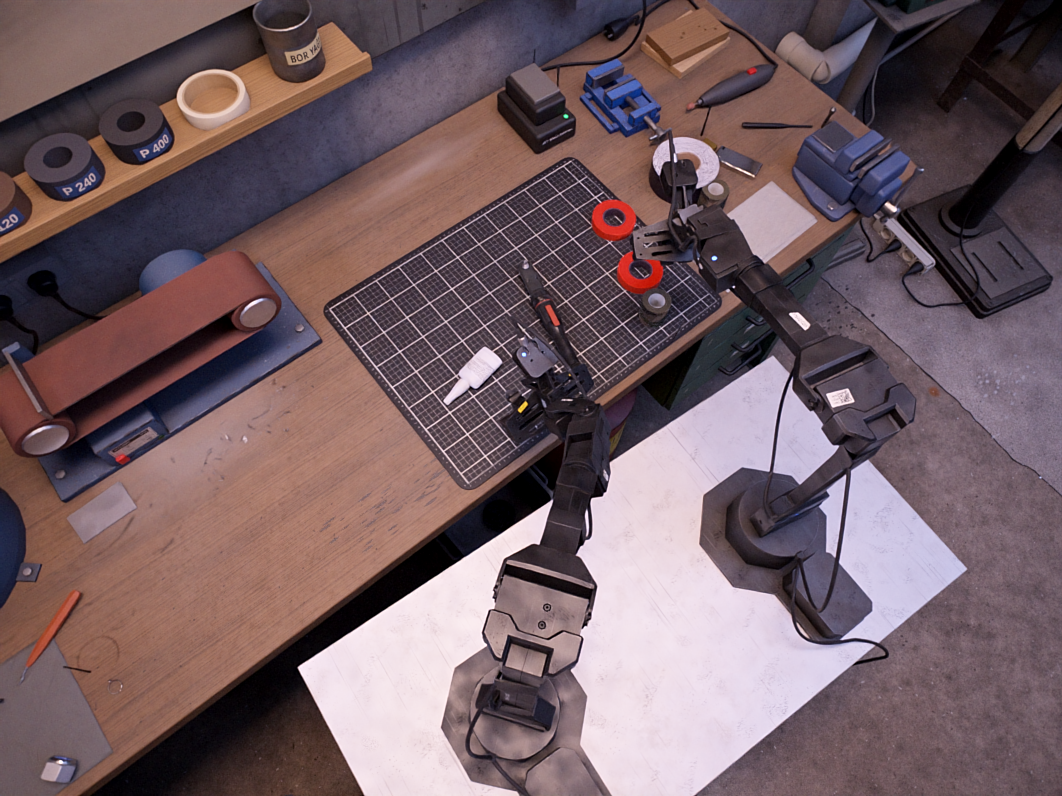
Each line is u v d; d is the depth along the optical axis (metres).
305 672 1.098
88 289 1.274
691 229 0.980
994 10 3.009
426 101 1.464
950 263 2.419
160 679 1.064
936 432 2.222
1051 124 2.048
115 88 1.008
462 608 1.142
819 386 0.820
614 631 1.134
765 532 1.092
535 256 1.382
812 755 1.847
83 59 0.938
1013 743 1.870
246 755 1.815
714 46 1.605
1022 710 1.903
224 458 1.206
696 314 1.338
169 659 1.076
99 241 1.216
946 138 2.714
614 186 1.460
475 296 1.342
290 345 1.279
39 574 1.121
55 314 1.268
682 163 1.069
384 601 1.976
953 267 2.413
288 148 1.327
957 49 2.909
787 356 2.317
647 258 1.088
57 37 0.900
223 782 1.789
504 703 0.890
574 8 1.468
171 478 1.189
